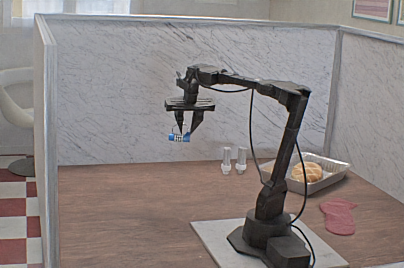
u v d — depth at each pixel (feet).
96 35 6.554
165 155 7.238
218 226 5.360
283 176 4.869
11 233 11.337
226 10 16.919
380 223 5.695
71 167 6.820
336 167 7.141
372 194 6.518
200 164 7.242
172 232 5.250
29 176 14.560
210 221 5.462
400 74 6.279
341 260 4.793
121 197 6.002
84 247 4.834
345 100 7.434
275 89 4.556
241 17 17.112
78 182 6.346
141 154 7.138
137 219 5.483
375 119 6.788
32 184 14.093
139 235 5.142
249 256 4.796
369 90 6.891
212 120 7.293
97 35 6.558
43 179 3.968
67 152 6.846
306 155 7.428
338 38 7.429
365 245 5.176
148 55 6.807
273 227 4.816
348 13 12.920
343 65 7.450
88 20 6.477
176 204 5.913
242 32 7.076
